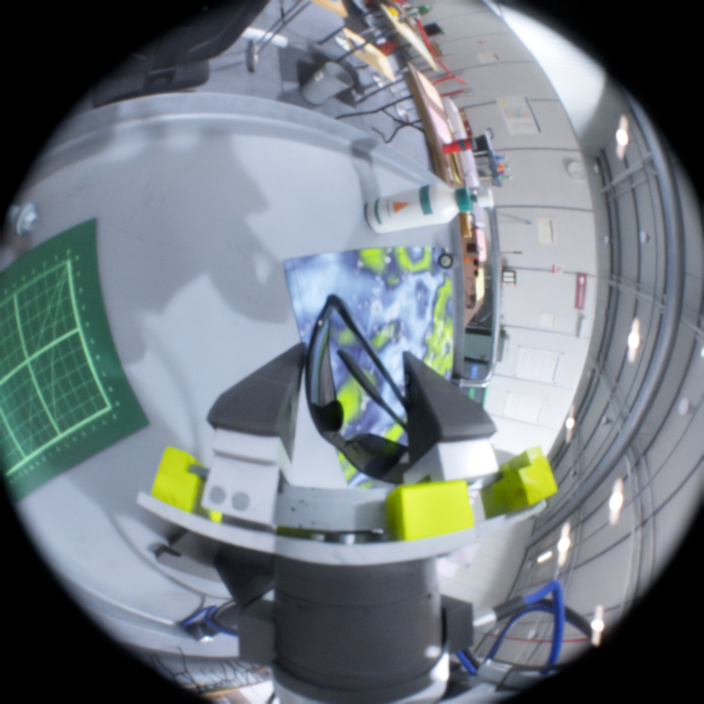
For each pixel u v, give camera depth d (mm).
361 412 256
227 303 125
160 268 86
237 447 56
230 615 104
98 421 60
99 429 60
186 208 87
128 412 77
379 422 292
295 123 114
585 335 2182
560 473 11471
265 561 113
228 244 117
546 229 2056
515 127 1433
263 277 142
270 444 59
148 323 87
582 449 8787
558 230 1926
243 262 128
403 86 1499
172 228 85
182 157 70
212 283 115
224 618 96
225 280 121
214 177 93
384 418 301
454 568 2556
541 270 2396
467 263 1048
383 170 218
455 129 825
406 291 294
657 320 2754
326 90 701
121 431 73
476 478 62
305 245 163
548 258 2237
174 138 58
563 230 1867
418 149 1942
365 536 52
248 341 142
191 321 109
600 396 8357
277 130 110
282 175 130
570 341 2416
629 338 5247
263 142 107
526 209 2130
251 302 139
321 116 112
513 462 70
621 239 4820
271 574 102
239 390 71
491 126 1672
